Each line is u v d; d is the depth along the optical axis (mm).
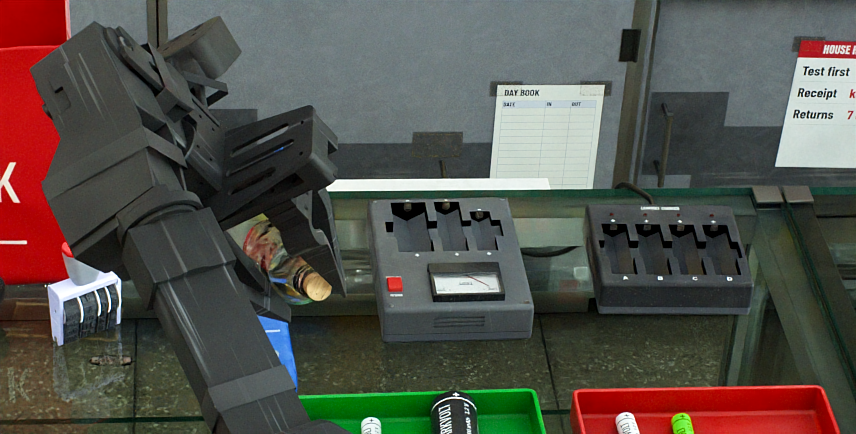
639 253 1758
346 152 3014
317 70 2933
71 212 1112
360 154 3018
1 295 1664
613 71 2976
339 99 2963
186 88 1201
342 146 3008
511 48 2941
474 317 1680
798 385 1627
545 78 2973
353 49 2919
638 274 1722
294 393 1062
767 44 3021
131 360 1644
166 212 1094
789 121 3098
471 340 1692
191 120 1211
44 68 1147
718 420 1626
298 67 2928
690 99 3063
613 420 1620
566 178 3072
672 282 1717
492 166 3049
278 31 2893
